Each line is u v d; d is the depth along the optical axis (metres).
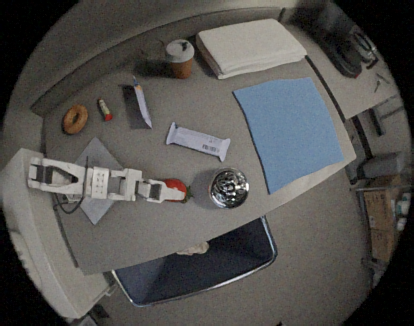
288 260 1.312
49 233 0.465
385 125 1.029
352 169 1.324
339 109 0.522
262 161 0.482
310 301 1.248
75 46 0.352
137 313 1.234
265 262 0.566
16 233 0.365
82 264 0.444
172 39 0.517
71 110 0.473
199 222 0.468
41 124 0.551
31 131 0.534
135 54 0.512
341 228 1.340
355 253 1.302
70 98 0.513
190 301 1.266
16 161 0.423
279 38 0.486
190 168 0.485
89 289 0.518
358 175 1.299
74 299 0.403
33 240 0.390
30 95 0.379
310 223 1.350
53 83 0.420
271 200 0.476
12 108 0.347
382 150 1.162
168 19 0.437
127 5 0.317
